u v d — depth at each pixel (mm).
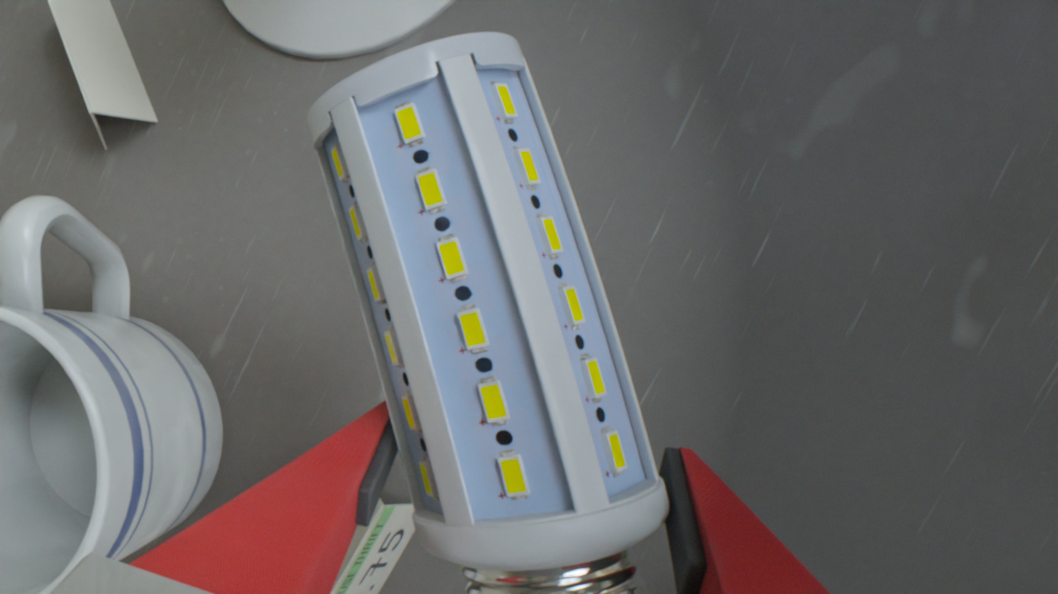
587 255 104
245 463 244
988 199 145
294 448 235
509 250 99
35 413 280
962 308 147
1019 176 142
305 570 87
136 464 181
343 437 120
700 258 179
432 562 211
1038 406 138
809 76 166
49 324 186
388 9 218
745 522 86
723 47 177
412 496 119
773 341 169
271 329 241
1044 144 139
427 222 107
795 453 165
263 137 246
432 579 211
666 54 185
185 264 259
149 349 220
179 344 247
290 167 241
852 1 161
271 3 237
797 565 77
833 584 158
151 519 200
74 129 286
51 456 275
